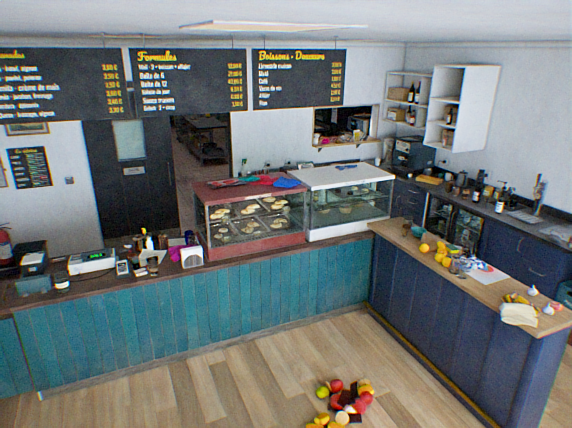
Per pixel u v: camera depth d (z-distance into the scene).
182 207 6.932
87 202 4.906
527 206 4.543
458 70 4.971
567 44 3.887
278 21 1.350
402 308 3.648
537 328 2.363
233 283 3.460
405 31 2.098
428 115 5.029
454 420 3.001
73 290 2.964
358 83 5.848
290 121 5.623
